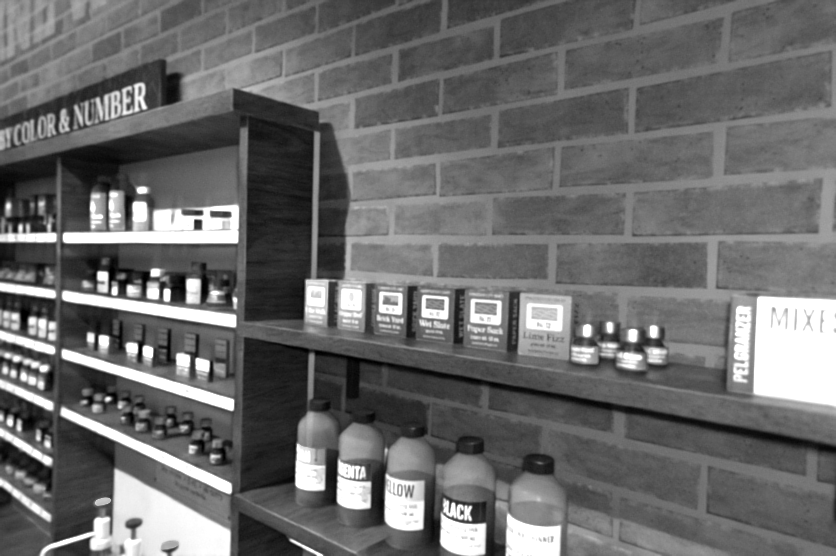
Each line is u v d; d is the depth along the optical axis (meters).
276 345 1.105
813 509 0.664
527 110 0.889
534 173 0.880
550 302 0.733
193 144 1.331
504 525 0.918
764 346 0.550
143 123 1.218
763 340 0.550
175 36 1.551
